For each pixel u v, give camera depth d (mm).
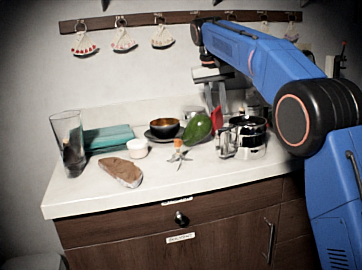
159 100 1040
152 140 892
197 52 1034
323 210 378
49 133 985
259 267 826
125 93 1015
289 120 402
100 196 580
